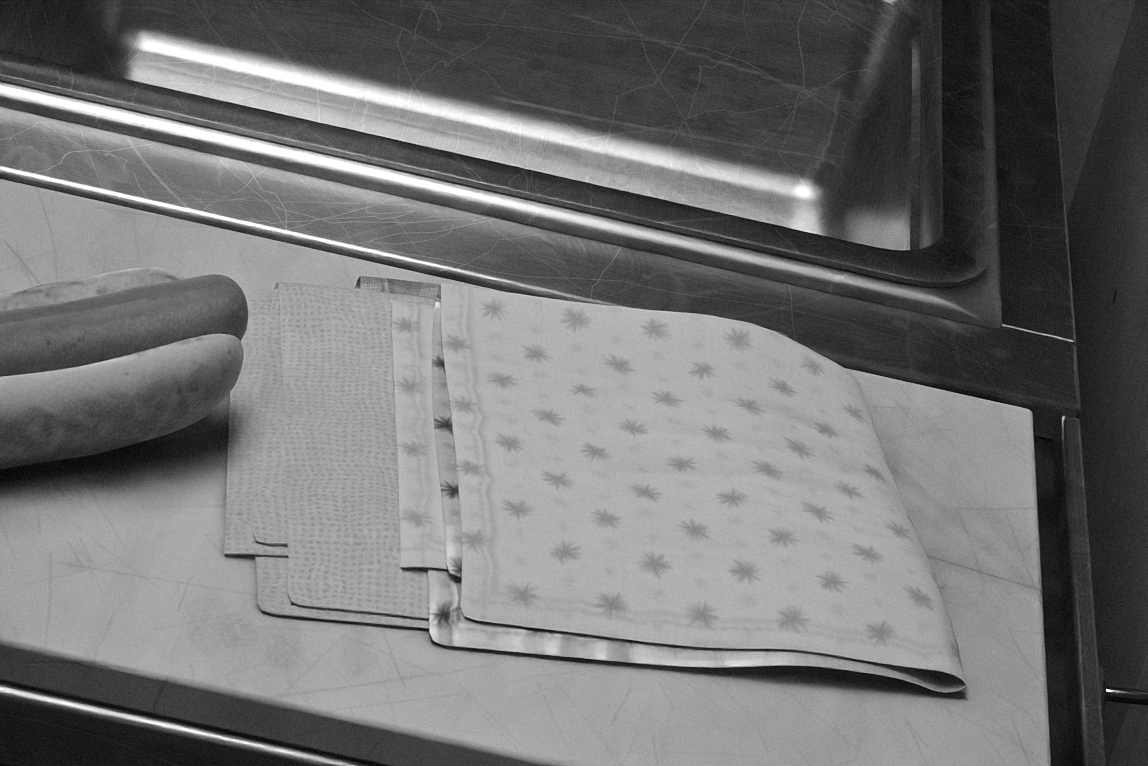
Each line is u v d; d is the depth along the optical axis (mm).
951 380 920
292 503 795
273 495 799
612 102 1194
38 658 738
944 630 797
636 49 1185
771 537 808
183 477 805
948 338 939
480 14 1184
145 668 739
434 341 860
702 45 1183
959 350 934
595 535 797
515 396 843
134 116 944
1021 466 890
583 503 807
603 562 790
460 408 833
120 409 784
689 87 1190
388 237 924
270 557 781
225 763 746
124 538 779
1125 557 1276
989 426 905
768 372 875
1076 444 907
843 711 778
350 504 796
